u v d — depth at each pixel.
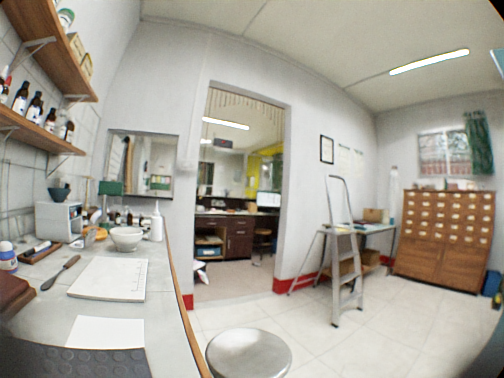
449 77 1.044
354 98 2.406
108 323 0.169
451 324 0.642
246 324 1.271
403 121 2.215
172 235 1.330
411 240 1.829
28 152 0.333
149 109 1.213
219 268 2.461
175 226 1.340
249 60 1.573
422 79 1.385
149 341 0.164
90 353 0.103
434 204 1.561
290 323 1.286
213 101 3.186
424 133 1.889
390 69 1.504
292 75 1.818
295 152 1.829
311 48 1.593
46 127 0.350
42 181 0.450
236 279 2.151
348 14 0.968
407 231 1.919
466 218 1.124
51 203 0.365
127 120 1.143
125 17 0.739
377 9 0.773
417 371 0.424
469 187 1.193
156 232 0.615
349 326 1.143
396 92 1.914
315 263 2.024
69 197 0.720
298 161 1.849
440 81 1.215
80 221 0.489
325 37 1.367
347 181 2.255
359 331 1.049
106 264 0.334
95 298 0.208
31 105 0.231
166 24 1.172
